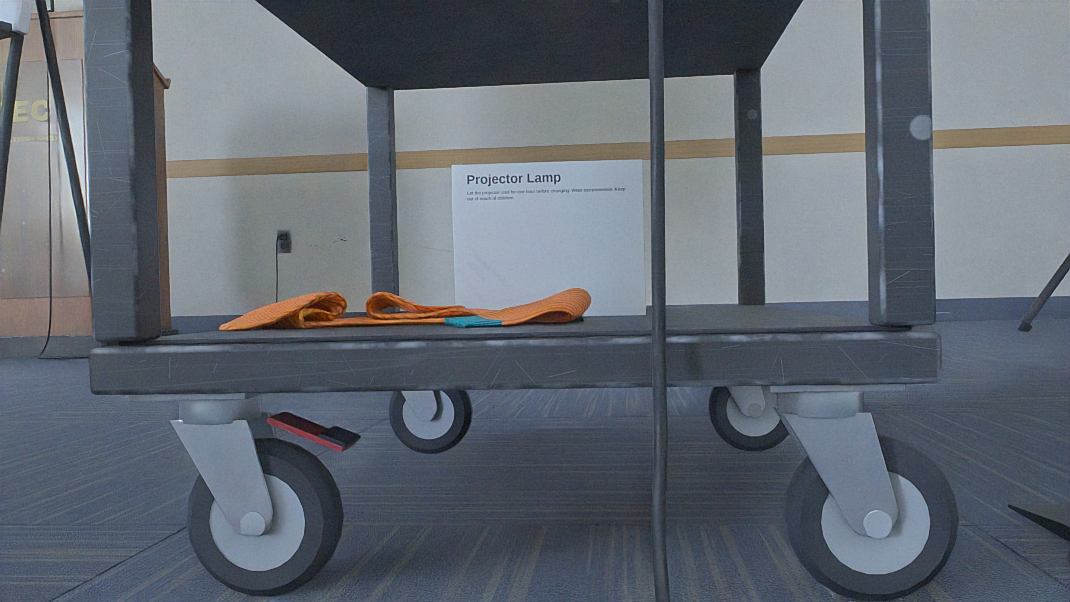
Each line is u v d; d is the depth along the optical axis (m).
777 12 0.833
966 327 3.594
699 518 0.733
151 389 0.514
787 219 4.240
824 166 4.221
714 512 0.751
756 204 1.048
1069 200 4.118
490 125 4.369
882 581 0.522
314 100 4.451
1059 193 4.122
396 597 0.559
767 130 4.243
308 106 4.454
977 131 4.146
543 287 0.777
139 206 0.521
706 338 0.484
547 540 0.679
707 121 4.269
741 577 0.582
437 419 1.046
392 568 0.619
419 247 4.411
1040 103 4.124
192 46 4.507
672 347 0.485
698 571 0.596
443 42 0.905
